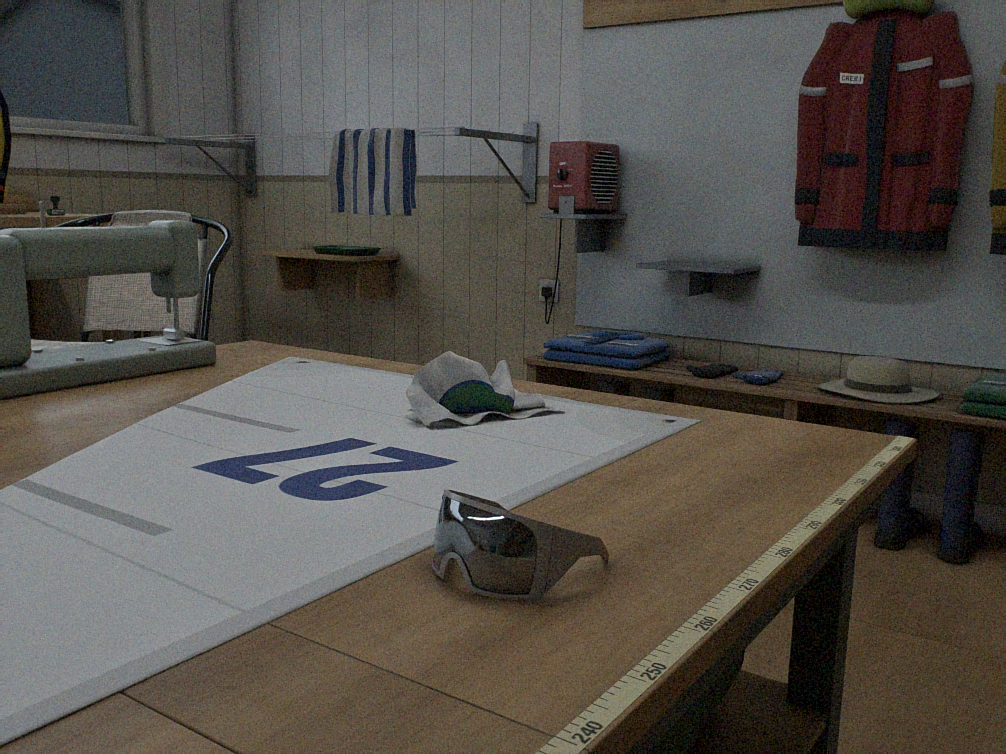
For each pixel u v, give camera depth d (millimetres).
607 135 3318
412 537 962
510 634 755
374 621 774
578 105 3376
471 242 3739
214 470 1183
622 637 753
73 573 857
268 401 1581
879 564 2541
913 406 2565
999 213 2543
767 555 931
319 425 1420
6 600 799
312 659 709
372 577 863
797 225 2982
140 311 2999
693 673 735
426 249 3877
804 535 989
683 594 837
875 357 2769
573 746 601
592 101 3332
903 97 2647
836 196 2783
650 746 785
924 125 2619
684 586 854
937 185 2621
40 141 3670
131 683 667
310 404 1563
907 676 1941
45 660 699
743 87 3016
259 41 4256
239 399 1592
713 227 3143
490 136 3276
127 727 615
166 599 807
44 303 3689
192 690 662
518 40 3479
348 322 4195
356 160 3452
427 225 3855
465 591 835
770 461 1270
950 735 1728
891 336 2869
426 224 3857
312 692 662
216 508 1040
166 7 4051
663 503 1087
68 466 1189
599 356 3097
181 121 4181
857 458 1292
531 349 3650
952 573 2487
